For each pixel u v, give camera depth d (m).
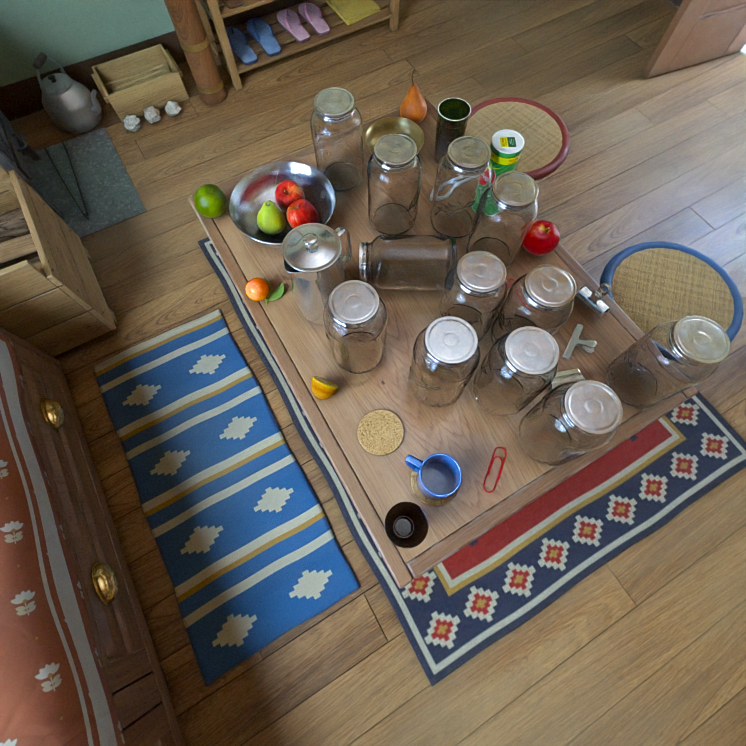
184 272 1.494
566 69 1.888
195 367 1.353
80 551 0.959
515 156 0.876
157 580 1.128
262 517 1.182
